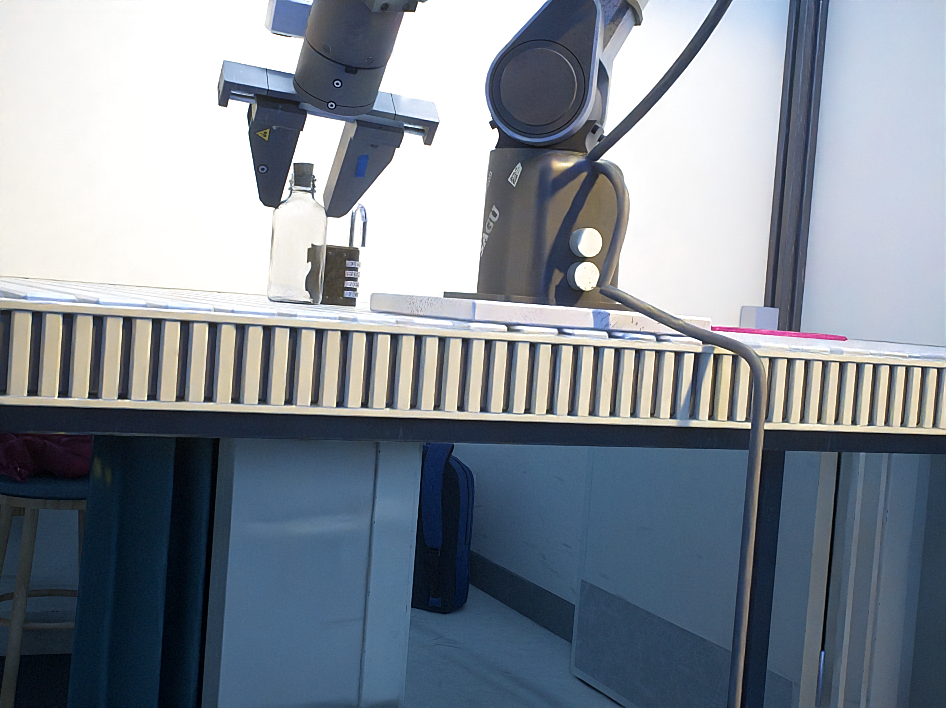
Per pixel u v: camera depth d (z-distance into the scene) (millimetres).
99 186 1420
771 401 698
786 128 1802
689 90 1746
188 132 1458
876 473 2148
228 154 1479
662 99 1728
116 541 1903
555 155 709
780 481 1807
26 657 2832
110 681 1895
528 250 709
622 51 1696
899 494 2141
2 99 1370
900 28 1660
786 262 1788
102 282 1429
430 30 1576
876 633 2143
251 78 833
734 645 654
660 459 2692
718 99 1767
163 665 1921
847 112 1743
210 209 1475
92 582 1859
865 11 1721
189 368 558
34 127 1386
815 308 1782
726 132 1777
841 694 2190
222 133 1475
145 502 1811
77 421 578
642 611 2724
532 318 677
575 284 706
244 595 1715
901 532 2148
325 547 1756
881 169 1678
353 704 1788
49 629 2475
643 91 1714
